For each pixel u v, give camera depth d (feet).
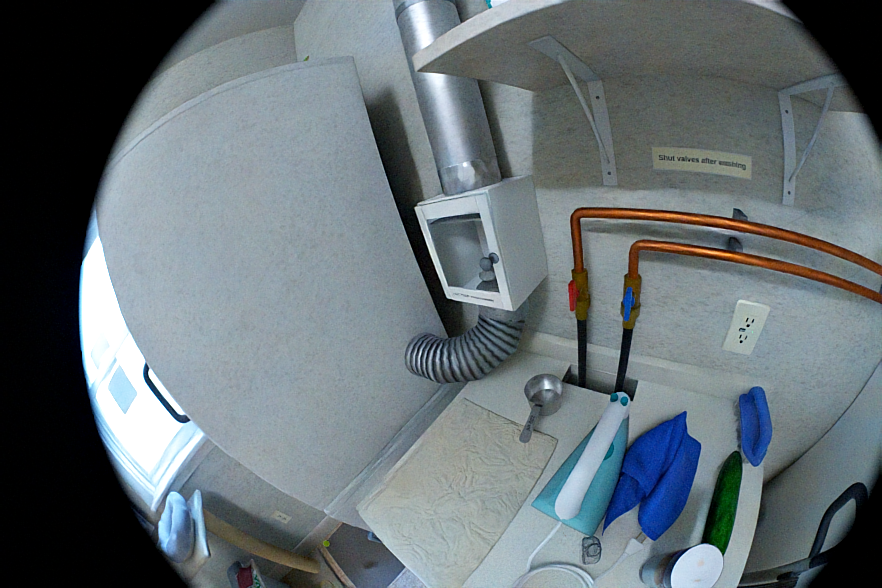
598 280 1.457
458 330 2.764
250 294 0.868
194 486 0.960
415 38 0.698
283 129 0.783
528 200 1.303
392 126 1.582
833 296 0.477
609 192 1.118
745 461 0.782
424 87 0.874
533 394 1.750
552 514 0.887
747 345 1.002
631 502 0.861
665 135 0.789
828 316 0.532
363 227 1.366
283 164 0.861
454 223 1.567
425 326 1.921
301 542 2.305
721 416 1.120
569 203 1.282
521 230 1.290
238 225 0.748
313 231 1.112
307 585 1.610
